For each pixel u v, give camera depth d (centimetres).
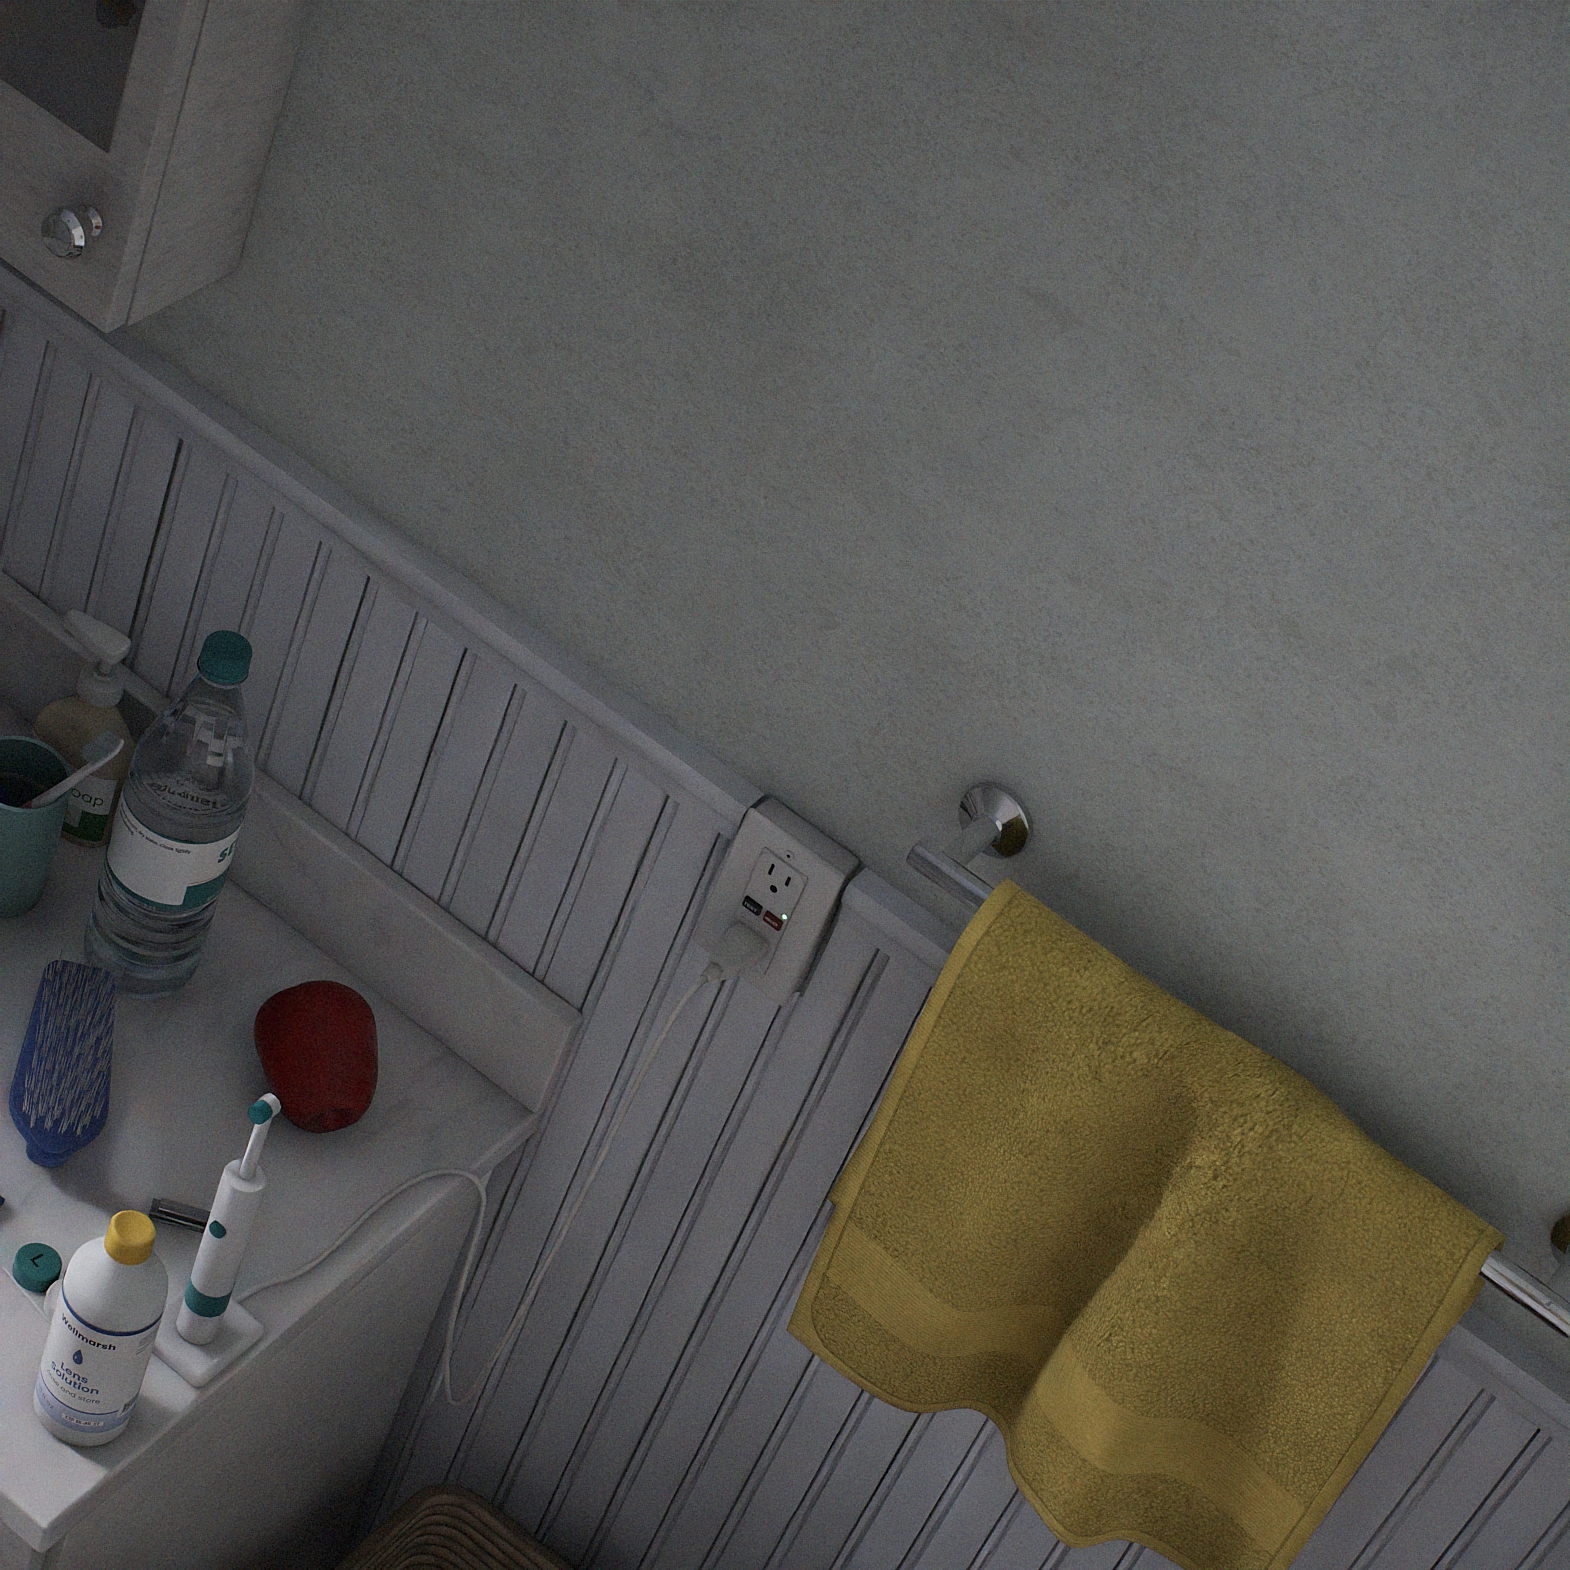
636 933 228.9
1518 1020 195.0
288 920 244.2
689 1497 250.9
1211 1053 197.6
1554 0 167.8
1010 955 201.2
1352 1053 202.3
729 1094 230.7
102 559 241.4
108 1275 199.7
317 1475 252.7
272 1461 240.1
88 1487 206.4
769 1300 237.2
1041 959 200.6
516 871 232.5
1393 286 179.5
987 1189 208.7
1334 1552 219.2
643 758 220.4
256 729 240.3
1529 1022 194.6
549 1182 244.1
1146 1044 198.2
